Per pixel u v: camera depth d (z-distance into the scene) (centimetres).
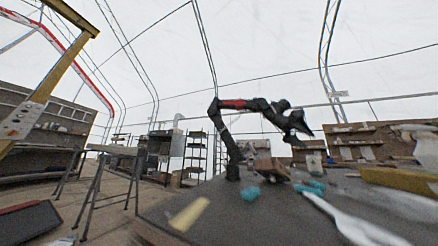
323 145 214.3
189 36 363.4
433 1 196.9
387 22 217.3
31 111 90.6
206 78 448.9
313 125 274.2
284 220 14.5
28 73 420.3
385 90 226.2
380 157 175.5
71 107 265.1
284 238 10.9
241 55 362.9
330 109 267.8
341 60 277.4
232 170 41.4
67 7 120.9
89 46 484.5
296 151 243.3
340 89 270.8
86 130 301.4
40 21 428.3
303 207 18.3
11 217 94.8
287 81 340.8
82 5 363.4
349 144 198.0
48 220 91.5
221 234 11.9
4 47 382.0
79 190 183.0
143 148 136.7
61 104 245.9
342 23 237.9
